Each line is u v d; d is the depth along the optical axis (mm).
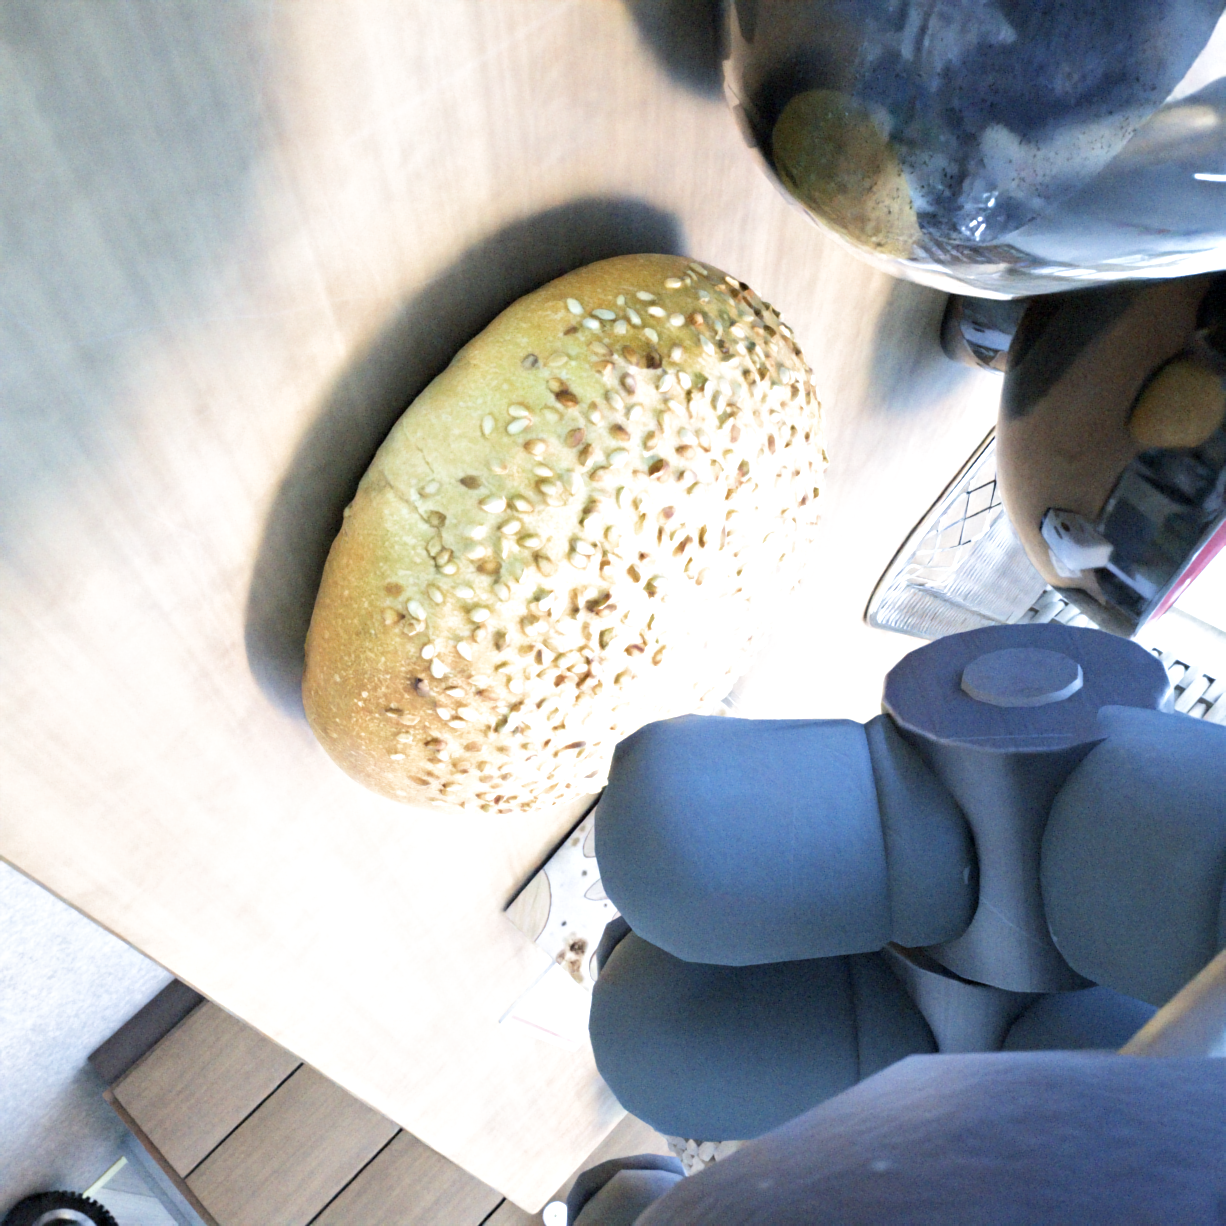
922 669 84
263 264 109
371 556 129
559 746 141
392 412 137
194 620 134
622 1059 93
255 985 211
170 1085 1928
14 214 88
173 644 134
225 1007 213
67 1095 2031
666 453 128
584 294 131
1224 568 2802
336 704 140
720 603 139
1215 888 67
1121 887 70
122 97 89
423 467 127
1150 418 206
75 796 138
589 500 126
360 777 150
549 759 142
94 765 137
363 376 129
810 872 77
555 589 127
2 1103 1883
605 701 137
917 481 328
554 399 125
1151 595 222
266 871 186
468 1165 491
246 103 97
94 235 94
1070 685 78
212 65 93
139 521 118
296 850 190
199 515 124
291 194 106
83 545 114
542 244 138
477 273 132
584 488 125
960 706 79
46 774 132
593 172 136
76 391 103
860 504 301
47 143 87
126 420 109
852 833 77
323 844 195
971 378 303
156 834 156
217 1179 1868
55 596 116
